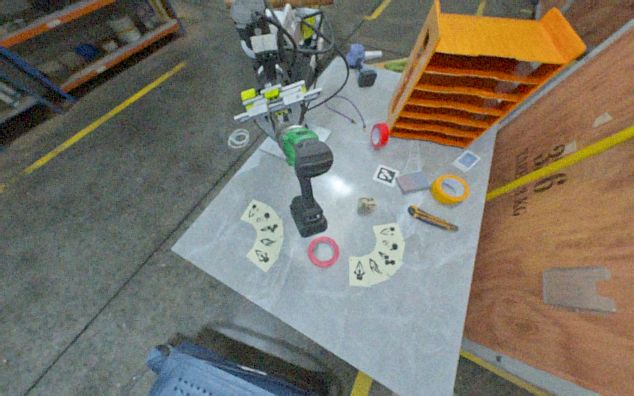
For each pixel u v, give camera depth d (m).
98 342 1.054
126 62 2.294
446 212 0.606
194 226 0.598
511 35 0.481
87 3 1.771
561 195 0.537
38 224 1.374
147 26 2.307
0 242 1.319
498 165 0.849
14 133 1.789
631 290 0.347
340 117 0.805
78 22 2.032
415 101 0.597
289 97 0.355
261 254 0.555
